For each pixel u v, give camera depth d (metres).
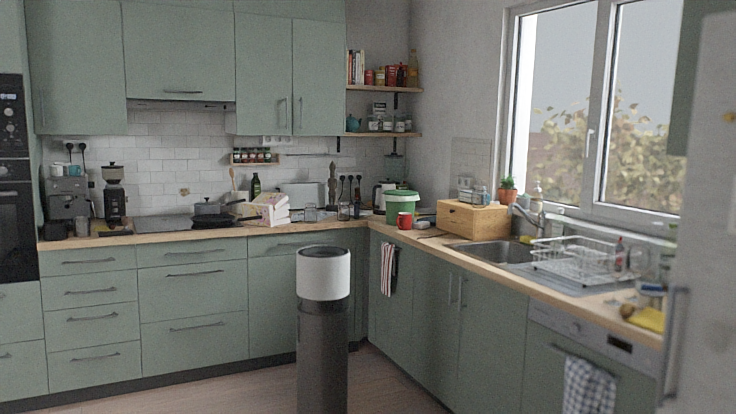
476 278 2.488
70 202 2.934
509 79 3.129
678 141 1.816
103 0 2.830
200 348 3.122
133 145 3.317
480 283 2.463
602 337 1.862
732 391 1.404
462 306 2.561
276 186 3.753
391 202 3.234
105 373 2.917
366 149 4.007
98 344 2.877
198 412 2.859
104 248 2.814
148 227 3.042
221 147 3.548
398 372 3.358
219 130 3.525
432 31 3.742
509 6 3.047
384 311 3.356
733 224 1.378
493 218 2.932
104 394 2.980
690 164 1.472
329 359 2.403
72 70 2.820
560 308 1.976
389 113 4.051
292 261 3.282
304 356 2.421
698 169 1.452
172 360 3.063
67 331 2.802
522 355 2.234
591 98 2.612
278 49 3.267
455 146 3.554
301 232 3.277
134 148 3.322
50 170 2.871
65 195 2.878
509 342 2.304
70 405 2.901
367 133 3.735
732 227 1.381
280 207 3.212
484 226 2.914
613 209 2.507
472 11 3.332
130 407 2.894
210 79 3.125
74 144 3.141
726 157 1.385
